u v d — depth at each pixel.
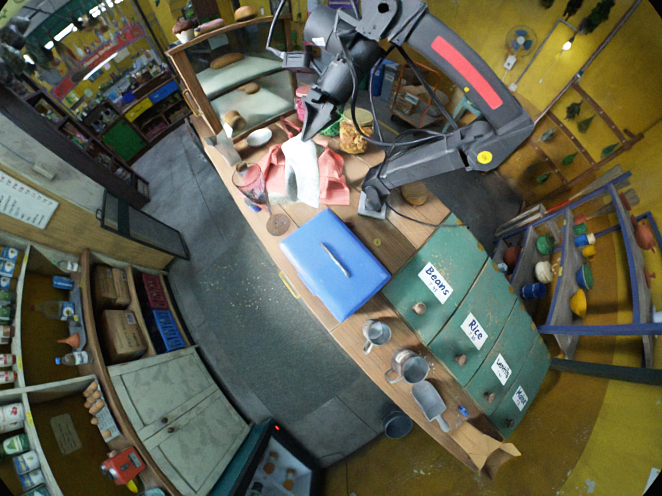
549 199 1.217
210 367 1.062
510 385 0.298
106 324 0.505
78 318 0.345
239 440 0.667
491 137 0.155
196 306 1.233
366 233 0.494
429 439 0.603
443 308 0.405
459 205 1.587
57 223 0.297
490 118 0.143
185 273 1.329
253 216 0.513
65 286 0.366
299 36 2.481
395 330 0.403
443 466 0.382
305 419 0.951
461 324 0.387
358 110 0.487
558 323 0.356
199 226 1.492
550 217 0.759
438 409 0.295
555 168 0.879
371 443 0.840
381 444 0.782
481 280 0.428
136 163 1.968
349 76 0.176
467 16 0.665
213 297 1.265
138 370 0.498
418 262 0.450
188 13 0.452
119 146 1.546
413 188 0.494
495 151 0.167
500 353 0.344
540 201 1.225
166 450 0.296
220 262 1.367
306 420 0.948
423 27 0.091
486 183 1.730
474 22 0.673
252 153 0.612
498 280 0.425
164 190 1.680
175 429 0.424
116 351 0.464
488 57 0.891
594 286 0.343
